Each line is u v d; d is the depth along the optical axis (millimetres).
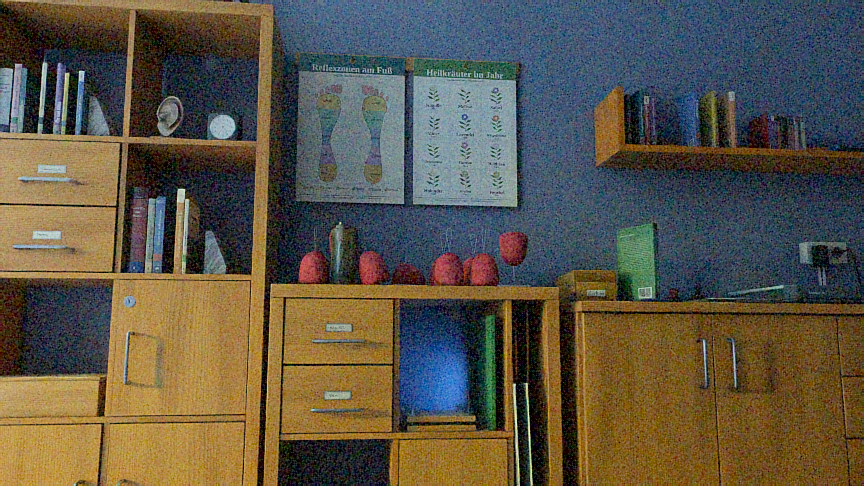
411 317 2395
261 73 2093
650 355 2044
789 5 2707
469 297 2032
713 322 2078
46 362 2252
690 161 2455
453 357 2393
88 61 2392
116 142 2031
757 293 2309
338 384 1963
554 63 2574
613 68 2596
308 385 1954
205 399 1959
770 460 2042
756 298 2092
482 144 2482
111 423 1940
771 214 2587
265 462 1912
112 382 1946
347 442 2319
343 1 2517
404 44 2521
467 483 1966
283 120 2437
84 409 1934
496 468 1980
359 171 2422
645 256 2164
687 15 2656
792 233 2586
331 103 2443
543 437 2063
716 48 2651
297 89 2457
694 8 2663
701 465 2018
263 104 2081
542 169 2515
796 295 2111
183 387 1956
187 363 1966
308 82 2444
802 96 2663
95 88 2157
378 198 2416
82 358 2265
